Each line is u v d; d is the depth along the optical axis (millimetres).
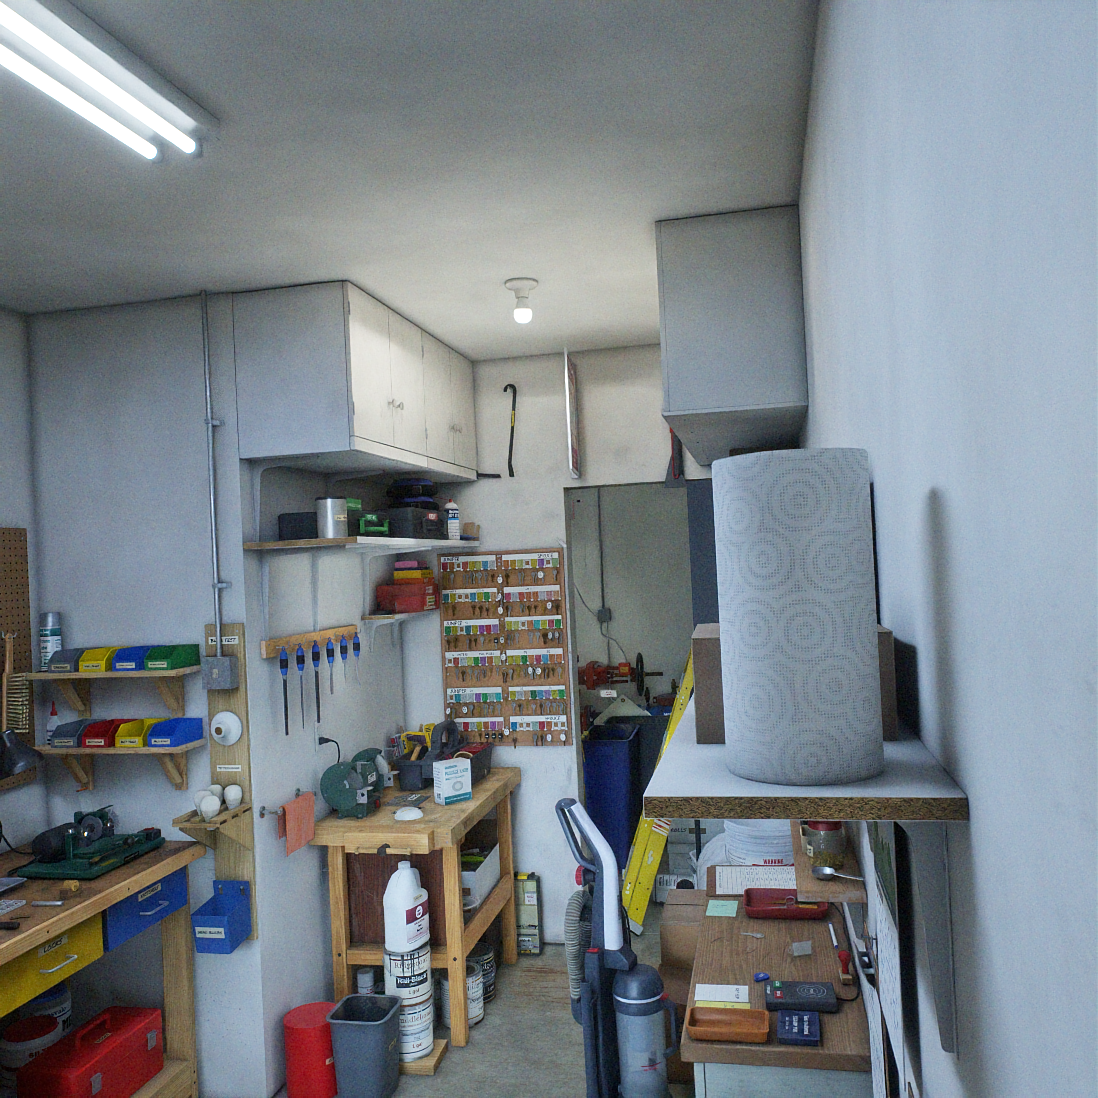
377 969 4186
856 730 807
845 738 803
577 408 4483
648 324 4022
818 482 803
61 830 3000
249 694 3270
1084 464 440
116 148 2157
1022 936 598
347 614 4067
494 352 4412
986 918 700
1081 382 439
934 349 789
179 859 3090
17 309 3367
